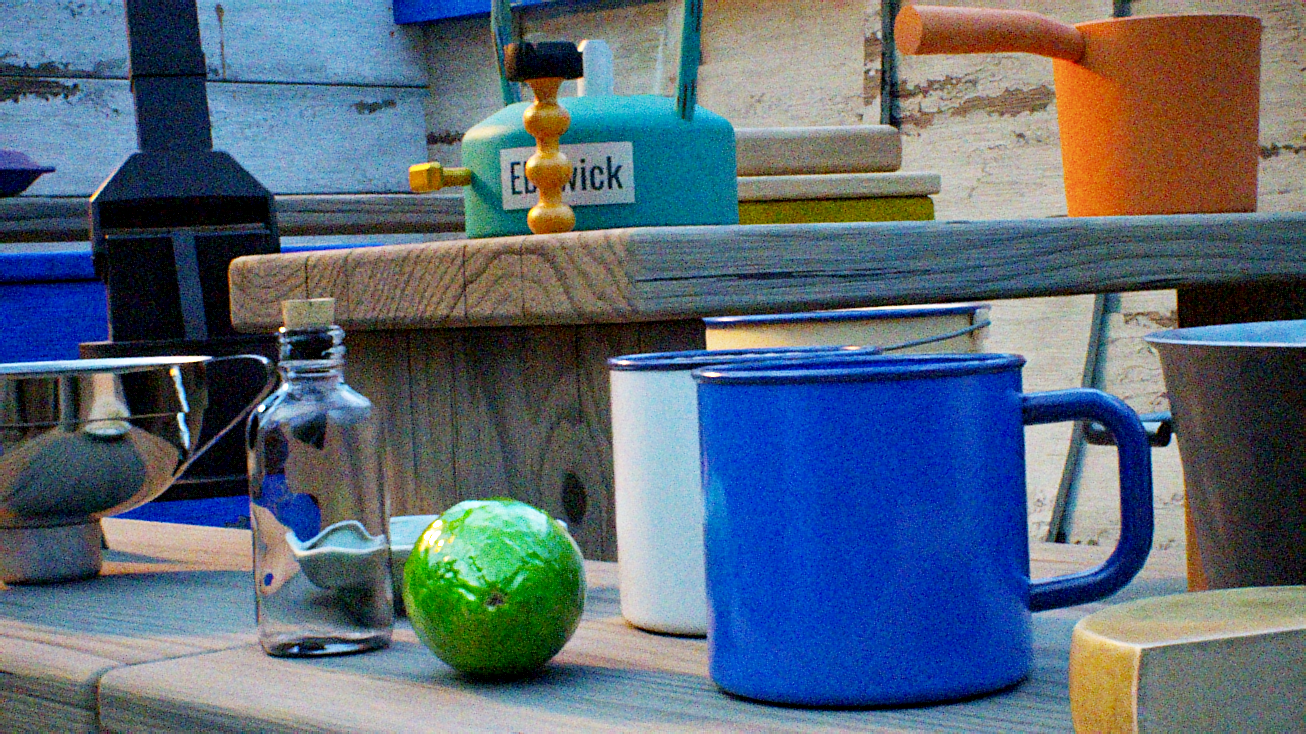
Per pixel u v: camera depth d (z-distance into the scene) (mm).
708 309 864
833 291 909
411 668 620
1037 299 2417
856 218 1166
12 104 2755
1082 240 1017
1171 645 423
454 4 3047
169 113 1306
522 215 987
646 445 653
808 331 1696
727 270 870
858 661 527
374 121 3111
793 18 2704
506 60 934
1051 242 1002
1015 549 544
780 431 531
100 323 1681
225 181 1289
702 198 997
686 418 644
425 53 3169
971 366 531
